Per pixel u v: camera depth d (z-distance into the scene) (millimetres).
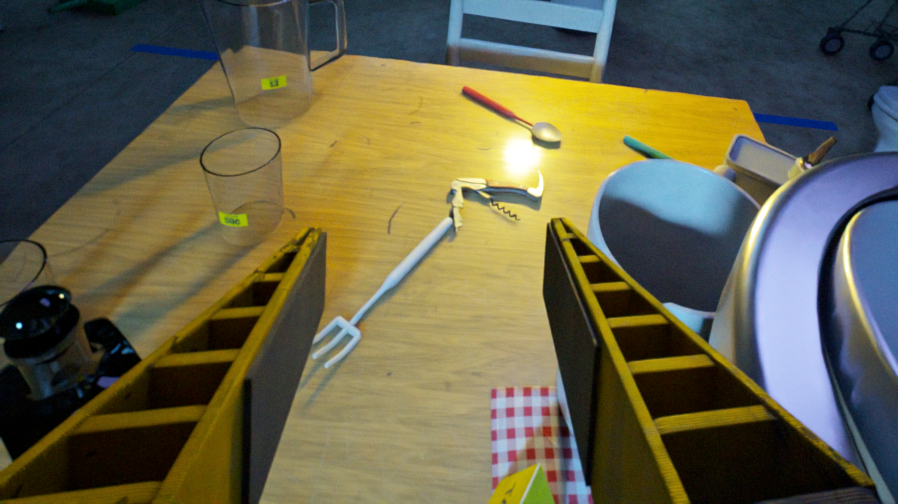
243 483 77
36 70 1866
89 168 1537
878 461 136
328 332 521
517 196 704
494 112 849
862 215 209
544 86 930
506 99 883
